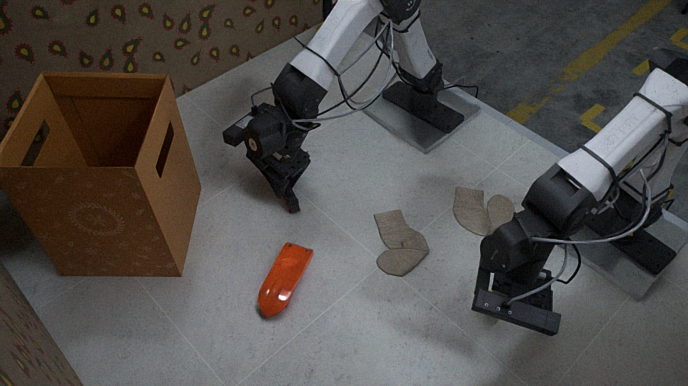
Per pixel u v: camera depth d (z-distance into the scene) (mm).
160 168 1158
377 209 1162
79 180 852
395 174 1225
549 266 1070
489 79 2609
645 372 935
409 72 1211
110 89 998
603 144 761
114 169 831
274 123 972
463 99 1362
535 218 811
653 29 2870
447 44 2789
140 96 1008
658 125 745
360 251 1094
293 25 1535
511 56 2724
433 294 1031
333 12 959
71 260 1018
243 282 1049
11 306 712
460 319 998
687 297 1026
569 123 2413
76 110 1041
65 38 1110
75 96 1017
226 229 1129
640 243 1072
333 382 925
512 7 3007
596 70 2652
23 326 687
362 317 1001
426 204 1170
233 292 1035
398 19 1018
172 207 996
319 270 1066
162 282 1049
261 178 1218
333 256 1086
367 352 958
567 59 2708
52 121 1014
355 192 1192
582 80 2603
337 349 962
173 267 1031
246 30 1427
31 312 929
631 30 2865
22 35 1050
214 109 1365
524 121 2422
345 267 1070
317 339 974
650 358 950
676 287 1040
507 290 872
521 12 2975
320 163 1247
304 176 1222
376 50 1520
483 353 957
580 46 2776
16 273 1063
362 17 957
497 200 1172
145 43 1243
